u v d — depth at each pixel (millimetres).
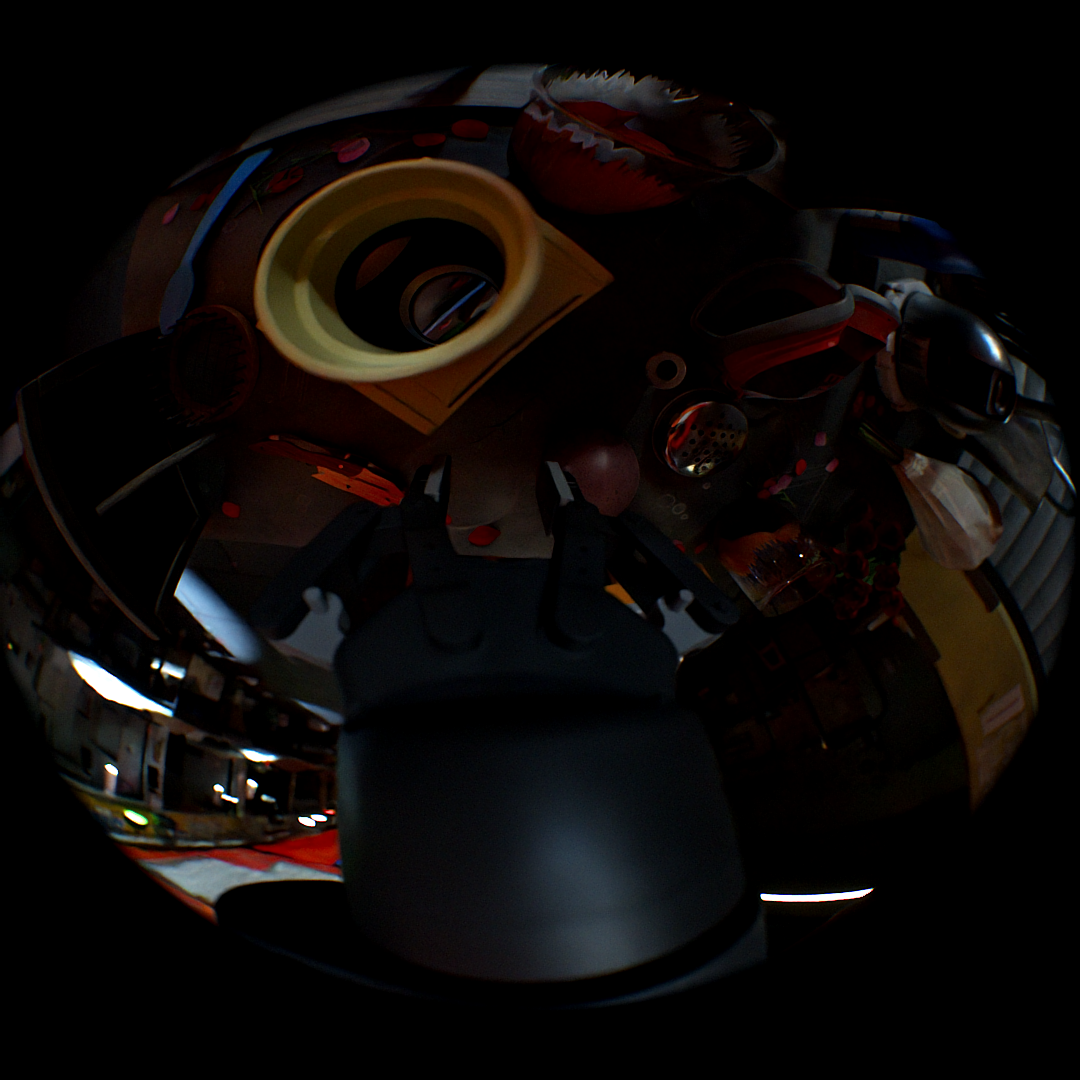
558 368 165
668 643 75
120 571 83
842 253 77
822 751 1762
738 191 64
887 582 200
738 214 80
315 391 152
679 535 282
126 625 1093
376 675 58
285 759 3237
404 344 104
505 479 219
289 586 70
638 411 189
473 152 55
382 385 88
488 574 86
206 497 184
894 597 210
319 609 71
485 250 74
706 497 250
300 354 51
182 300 69
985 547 145
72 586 1056
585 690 63
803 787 1721
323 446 177
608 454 156
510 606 79
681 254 110
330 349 62
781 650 1151
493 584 83
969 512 152
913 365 106
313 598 69
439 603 66
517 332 81
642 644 74
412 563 77
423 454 196
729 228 90
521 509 240
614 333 150
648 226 98
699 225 93
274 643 64
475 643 64
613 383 174
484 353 85
